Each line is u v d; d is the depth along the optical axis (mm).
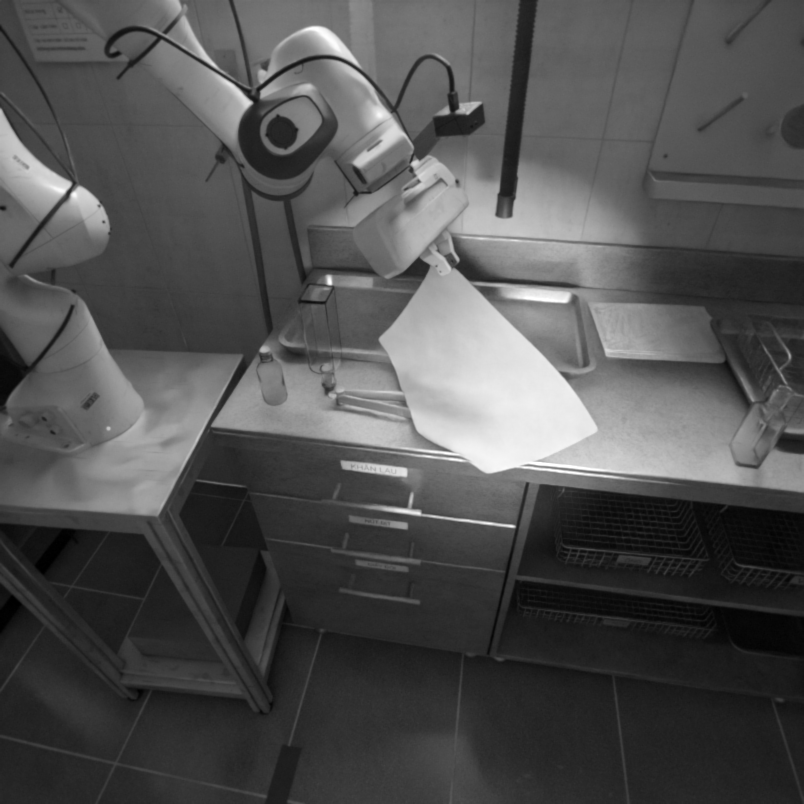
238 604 1252
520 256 1099
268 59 937
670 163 939
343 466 860
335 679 1352
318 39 552
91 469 792
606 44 847
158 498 749
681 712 1283
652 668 1210
